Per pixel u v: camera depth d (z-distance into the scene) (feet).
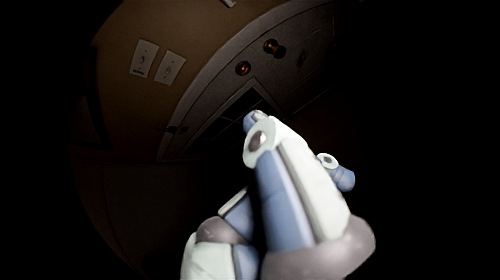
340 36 0.690
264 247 2.882
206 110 1.536
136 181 1.618
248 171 4.143
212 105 1.496
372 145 1.445
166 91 0.913
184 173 3.154
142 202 1.431
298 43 0.897
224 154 4.332
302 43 0.905
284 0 0.355
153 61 0.549
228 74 1.115
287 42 0.879
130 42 0.244
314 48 0.995
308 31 0.716
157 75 0.682
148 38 0.341
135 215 1.009
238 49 0.818
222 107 1.573
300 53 1.072
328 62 1.280
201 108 1.448
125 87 0.522
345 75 1.966
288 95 2.055
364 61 0.973
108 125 0.599
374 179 1.140
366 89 1.528
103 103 0.376
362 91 1.715
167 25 0.348
